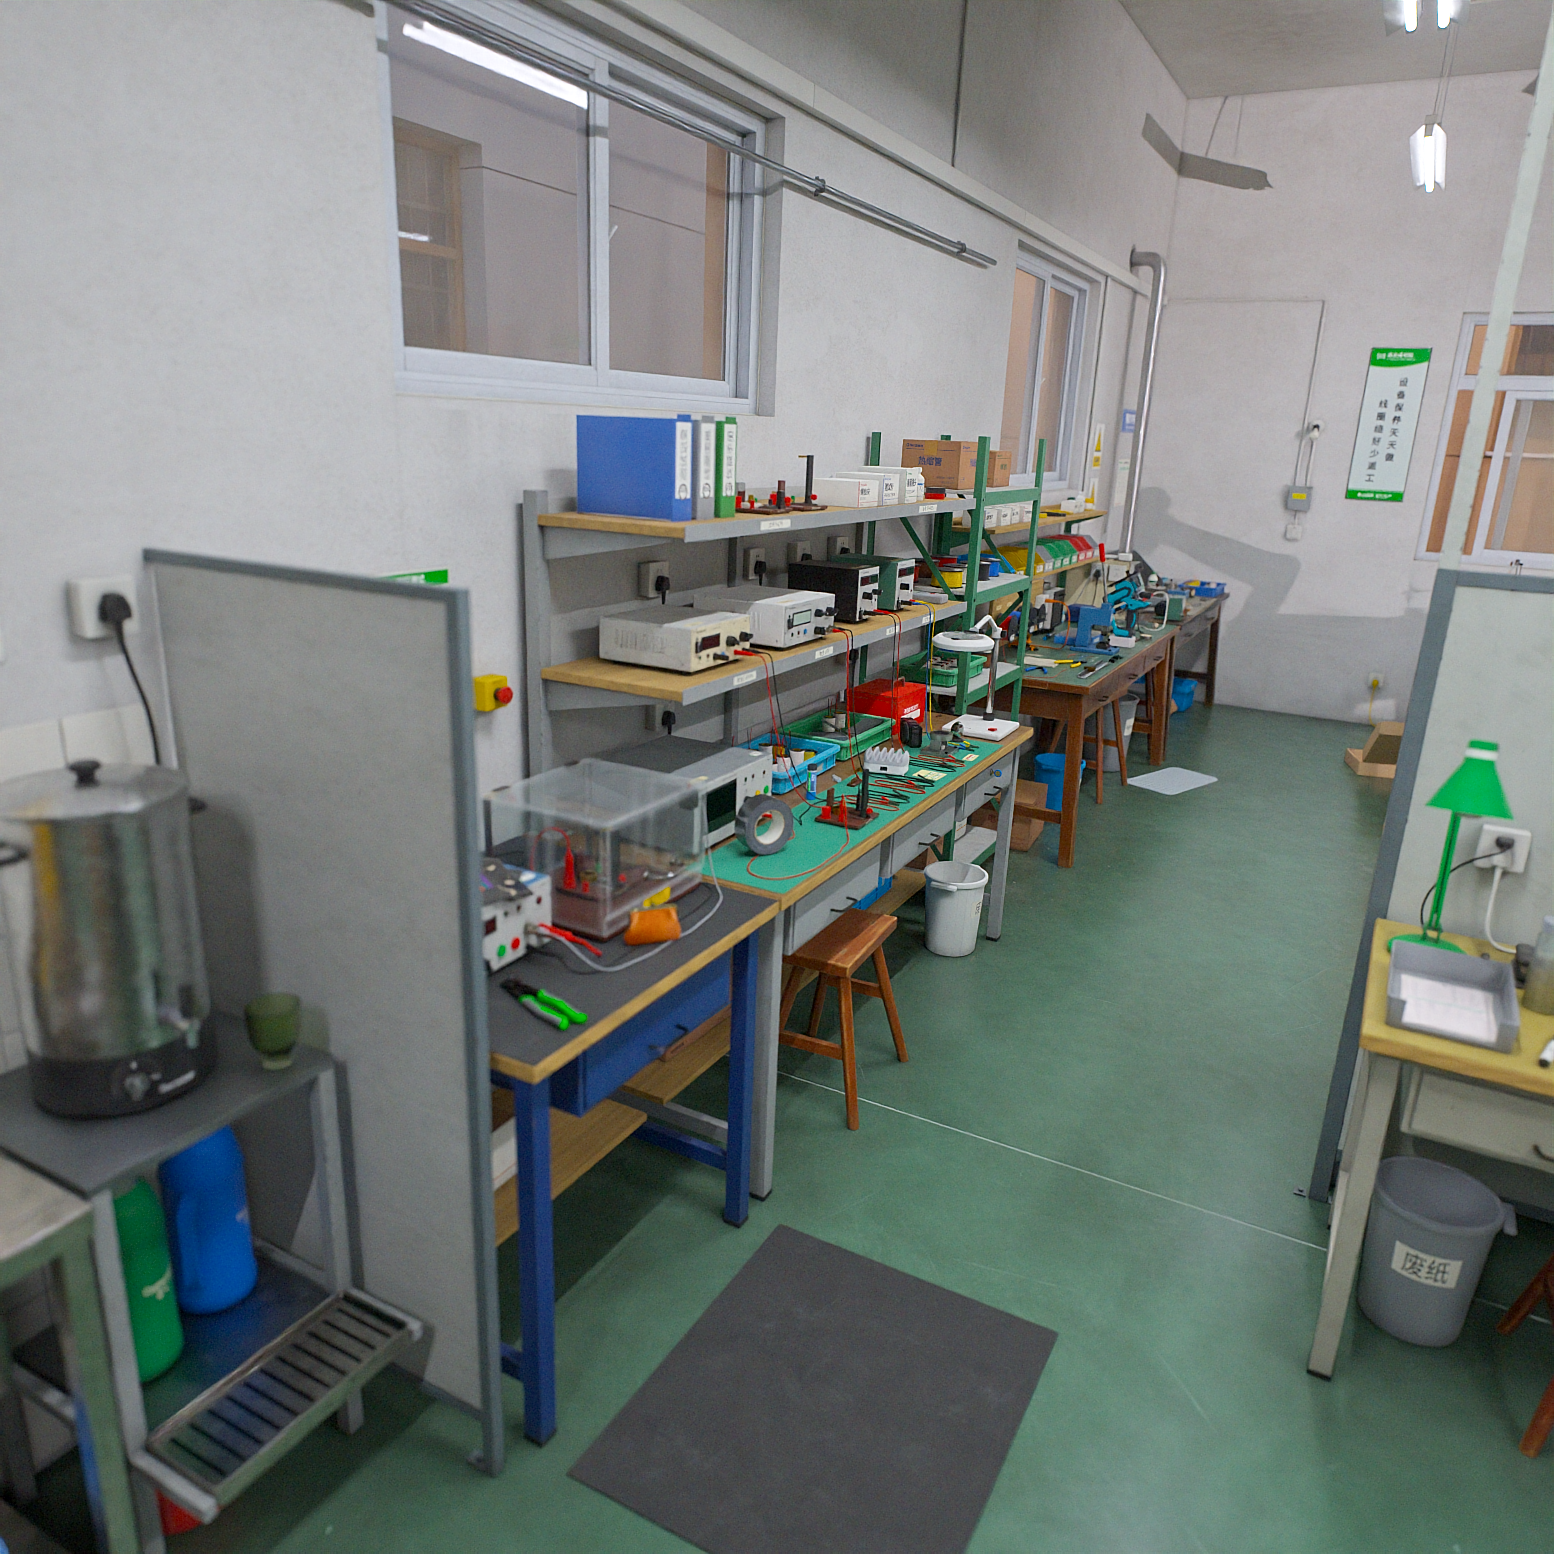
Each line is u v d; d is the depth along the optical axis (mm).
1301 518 7561
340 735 1709
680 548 3073
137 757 1864
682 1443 2039
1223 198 7334
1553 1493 2016
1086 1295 2437
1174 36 6179
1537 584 2268
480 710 2521
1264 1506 1969
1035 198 5149
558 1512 1905
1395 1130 2651
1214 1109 3140
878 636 3305
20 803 1539
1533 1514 1974
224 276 1858
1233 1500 1977
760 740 3412
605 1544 1854
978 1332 2319
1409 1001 2133
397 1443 2020
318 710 1719
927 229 4197
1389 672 7532
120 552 1787
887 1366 2225
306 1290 1957
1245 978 3923
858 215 3713
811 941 3027
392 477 2231
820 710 4055
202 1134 1645
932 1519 1915
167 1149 1598
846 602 3361
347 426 2118
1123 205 6429
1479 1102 1981
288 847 1831
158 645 1869
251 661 1765
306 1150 2009
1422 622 7374
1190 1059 3391
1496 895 2436
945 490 3732
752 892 2454
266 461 1983
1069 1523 1923
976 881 4052
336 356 2071
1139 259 6754
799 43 3230
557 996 1970
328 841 1781
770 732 3734
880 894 3998
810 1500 1940
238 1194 1887
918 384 4371
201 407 1862
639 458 2449
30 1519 1856
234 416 1916
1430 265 6905
